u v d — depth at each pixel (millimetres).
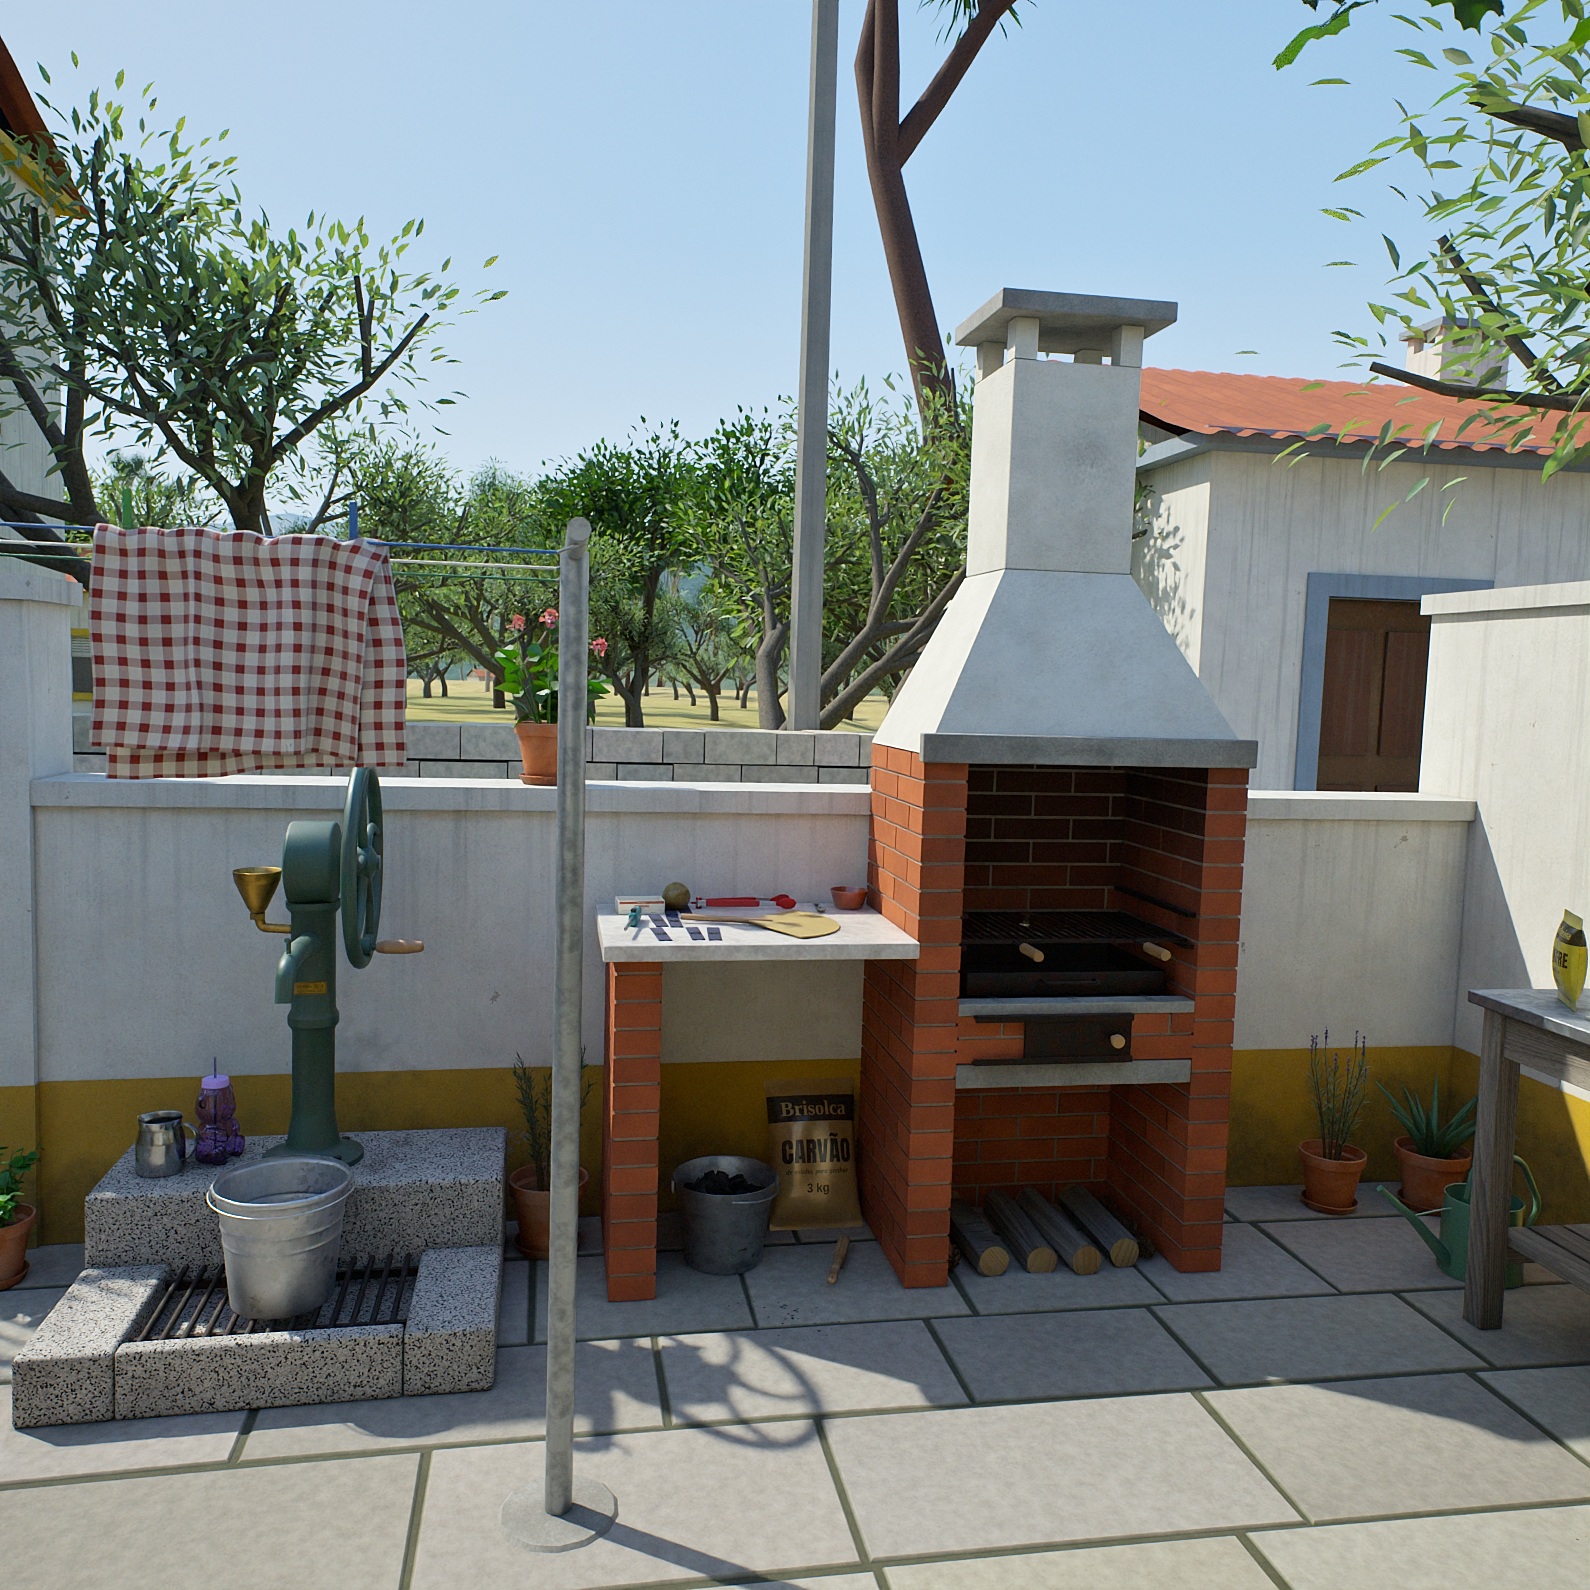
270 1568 2164
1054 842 3648
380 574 1843
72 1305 2734
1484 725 3913
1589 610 3532
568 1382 2281
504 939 3469
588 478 33054
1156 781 3493
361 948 2972
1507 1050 3029
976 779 3589
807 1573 2190
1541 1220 3671
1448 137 4528
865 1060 3614
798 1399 2699
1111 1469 2497
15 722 3177
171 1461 2442
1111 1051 3229
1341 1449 2592
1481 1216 3094
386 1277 2908
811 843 3599
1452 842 3965
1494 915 3862
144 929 3302
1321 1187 3748
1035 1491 2421
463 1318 2714
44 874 3248
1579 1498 2472
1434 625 4137
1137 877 3597
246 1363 2600
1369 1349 2988
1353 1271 3385
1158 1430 2632
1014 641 3220
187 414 8405
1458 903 3988
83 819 3252
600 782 3658
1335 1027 3950
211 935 3332
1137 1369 2862
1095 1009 3223
